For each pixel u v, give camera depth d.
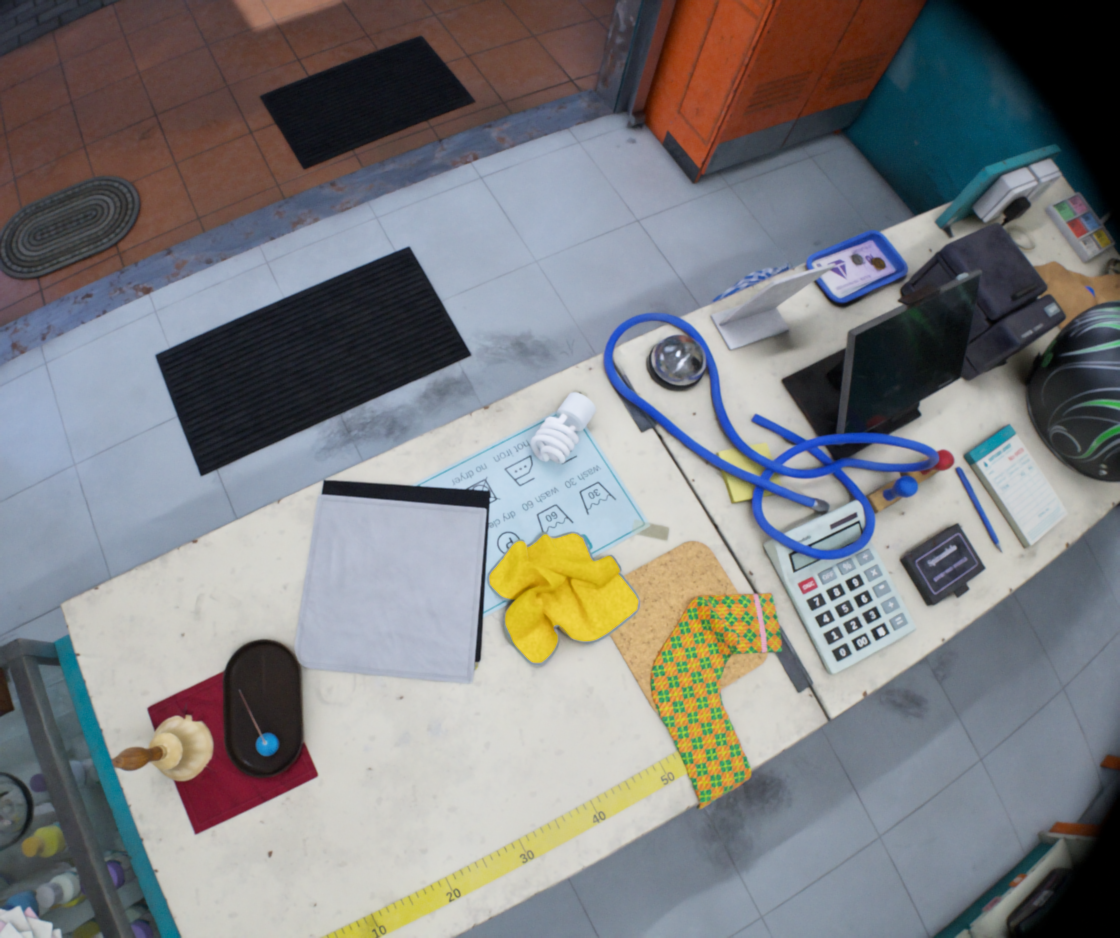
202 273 2.006
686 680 0.783
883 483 0.867
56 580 1.723
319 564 0.827
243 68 2.279
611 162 2.142
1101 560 1.751
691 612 0.803
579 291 1.990
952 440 0.887
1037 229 1.010
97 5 2.431
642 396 0.901
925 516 0.853
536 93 2.235
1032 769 1.578
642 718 0.778
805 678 0.789
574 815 0.746
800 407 0.892
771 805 1.569
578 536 0.840
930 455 0.751
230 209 2.079
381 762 0.763
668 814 0.747
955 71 1.670
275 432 1.845
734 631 0.800
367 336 1.935
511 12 2.371
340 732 0.772
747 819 1.560
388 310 1.958
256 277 2.000
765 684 0.790
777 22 1.499
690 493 0.861
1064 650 1.673
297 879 0.724
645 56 1.971
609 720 0.778
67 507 1.783
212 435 1.838
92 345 1.933
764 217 2.084
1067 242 1.006
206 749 0.755
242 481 1.808
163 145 2.167
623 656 0.796
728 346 0.920
